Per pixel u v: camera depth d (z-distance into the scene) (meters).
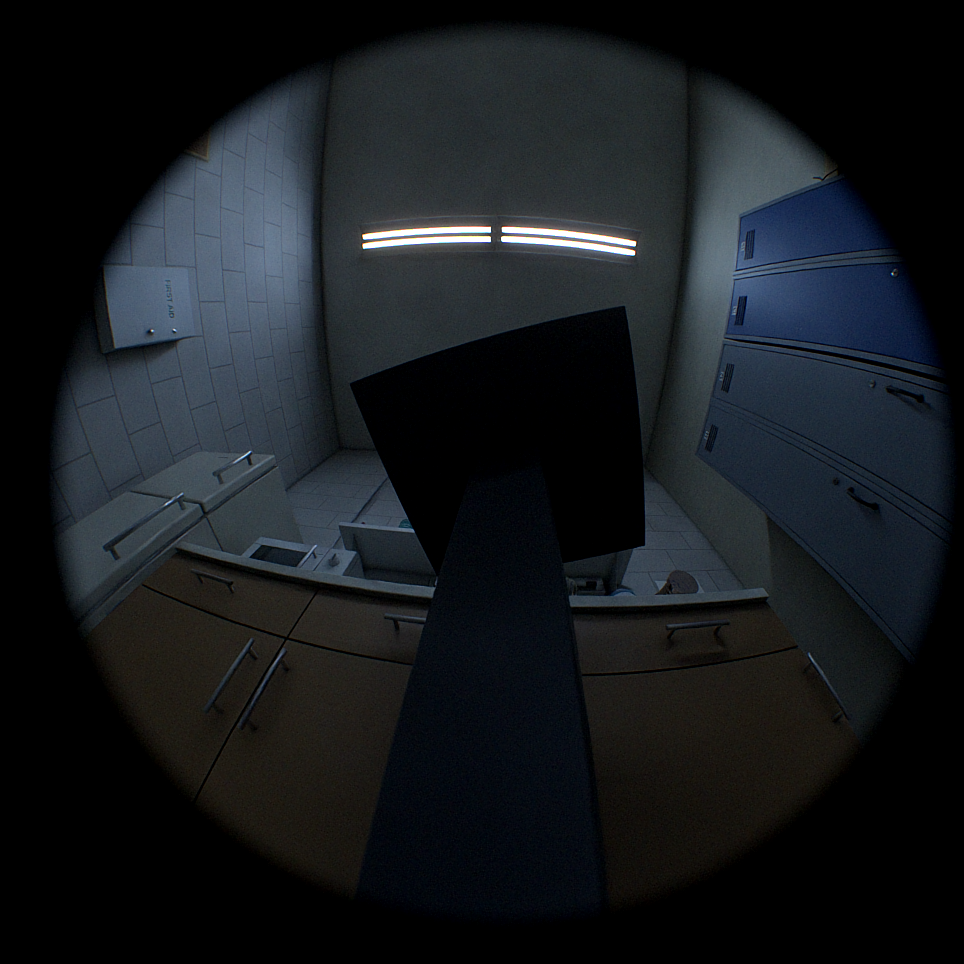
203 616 0.505
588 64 1.304
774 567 1.234
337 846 0.222
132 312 0.712
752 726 0.369
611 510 0.515
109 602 0.455
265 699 0.390
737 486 1.098
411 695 0.145
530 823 0.080
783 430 0.847
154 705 0.297
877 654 0.589
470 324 2.455
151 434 1.006
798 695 0.397
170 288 0.865
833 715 0.335
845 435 0.593
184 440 1.219
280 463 2.099
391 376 0.425
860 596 0.500
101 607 0.427
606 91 1.428
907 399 0.393
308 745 0.342
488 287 2.309
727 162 1.247
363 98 1.467
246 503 1.077
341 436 2.967
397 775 0.105
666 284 2.199
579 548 0.555
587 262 2.174
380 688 0.459
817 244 0.573
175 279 0.876
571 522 0.529
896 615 0.382
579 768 0.096
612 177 1.817
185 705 0.325
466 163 1.818
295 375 2.170
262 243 1.479
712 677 0.476
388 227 2.020
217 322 1.313
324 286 2.288
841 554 0.585
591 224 1.951
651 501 2.323
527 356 0.407
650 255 2.099
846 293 0.521
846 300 0.527
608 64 1.284
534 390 0.428
